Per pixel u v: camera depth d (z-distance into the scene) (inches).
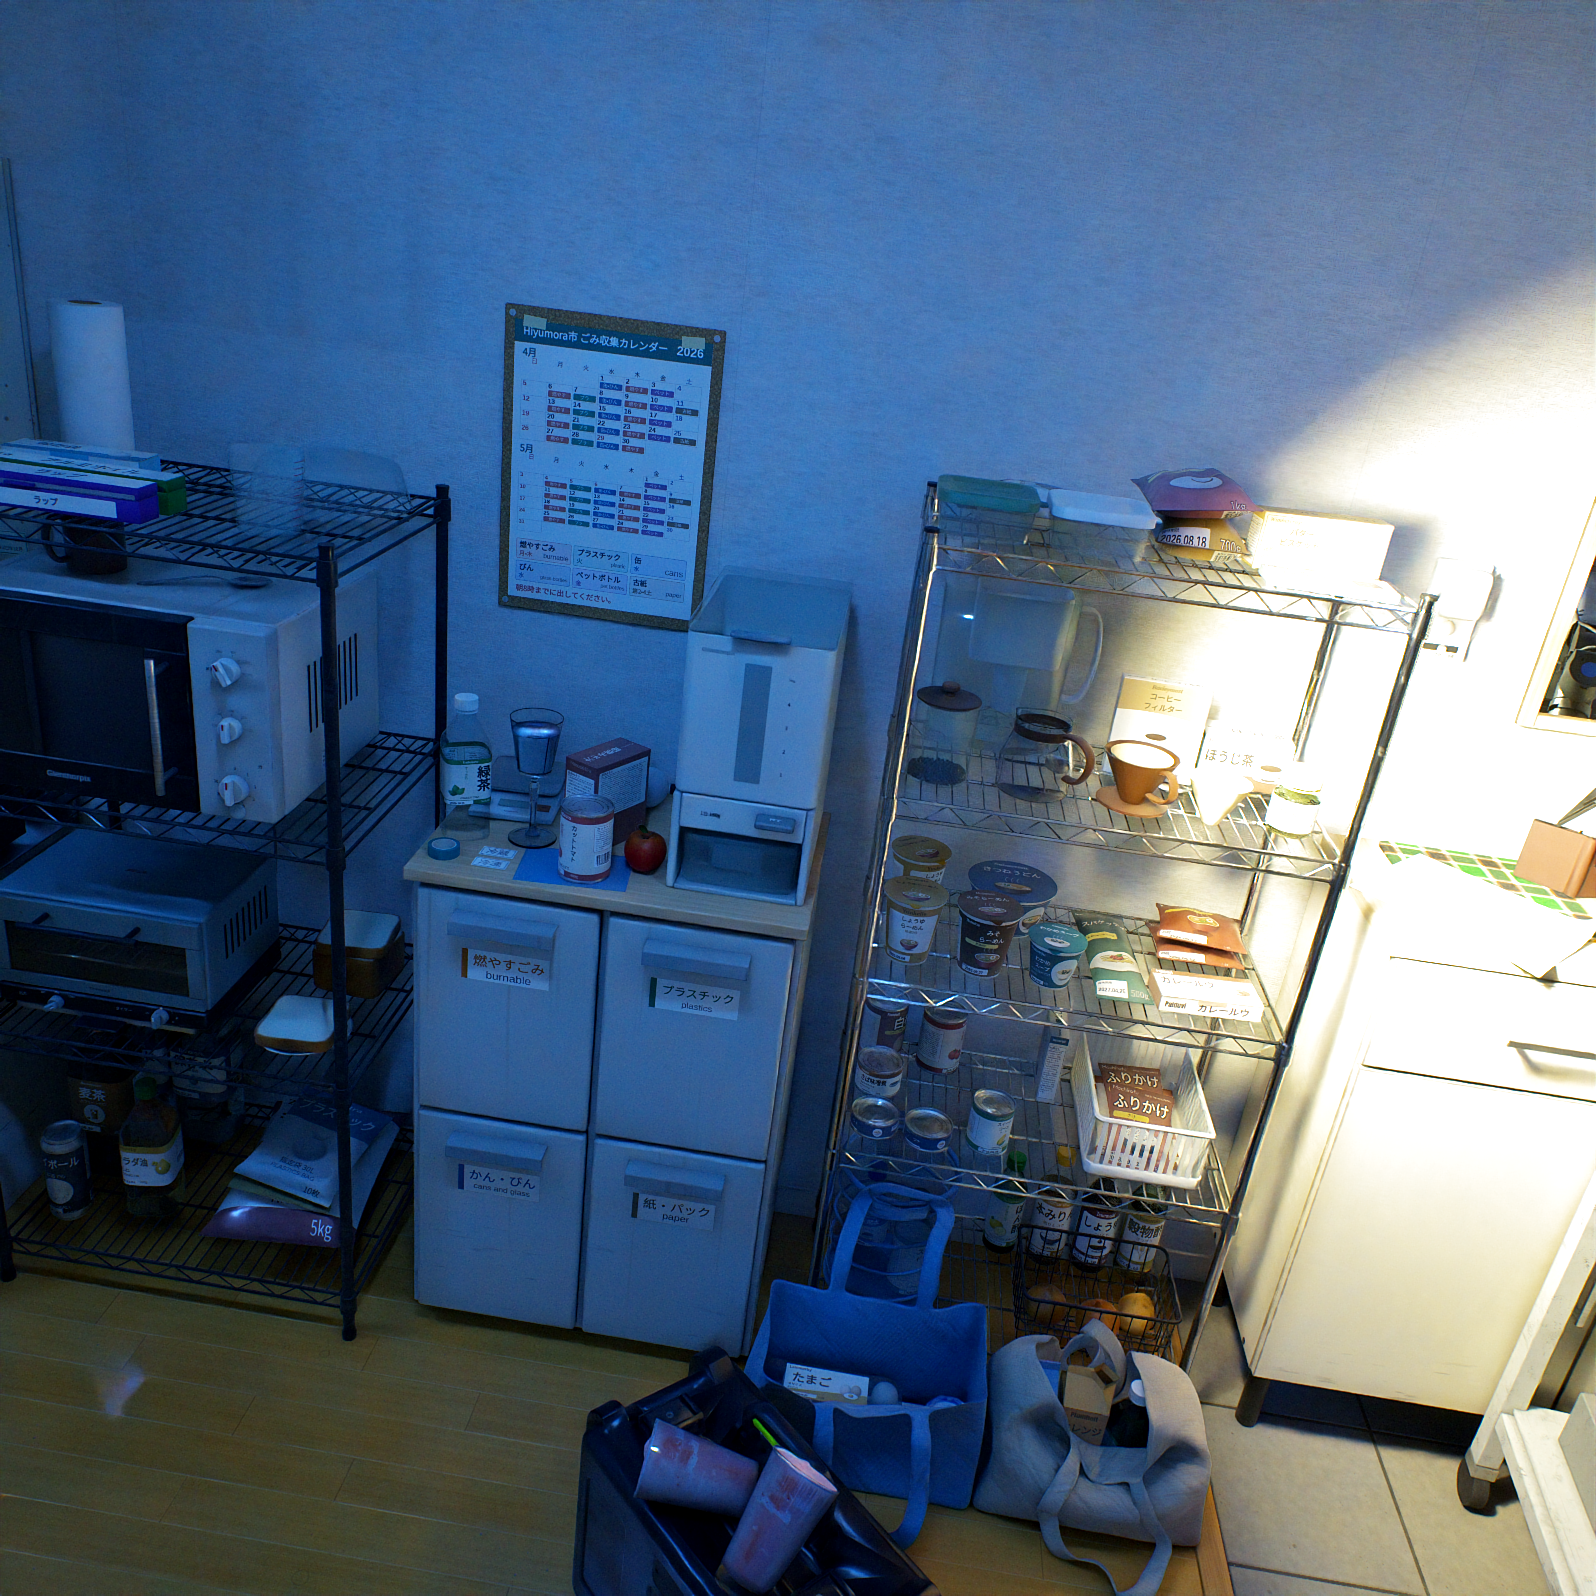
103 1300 85.90
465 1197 82.37
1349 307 72.17
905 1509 78.60
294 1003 81.95
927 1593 59.60
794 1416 78.39
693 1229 81.41
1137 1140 79.66
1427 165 69.13
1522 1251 77.32
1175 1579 76.40
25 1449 75.68
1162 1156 79.84
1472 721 80.40
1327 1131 76.73
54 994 79.17
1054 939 76.28
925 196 72.26
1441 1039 72.46
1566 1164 74.69
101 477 67.24
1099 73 69.09
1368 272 71.40
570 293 76.24
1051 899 88.15
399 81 72.82
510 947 74.77
